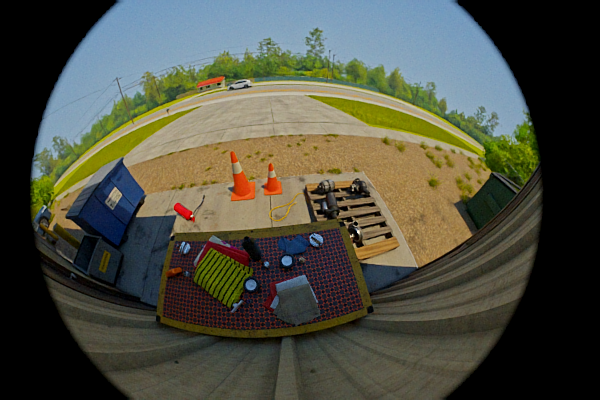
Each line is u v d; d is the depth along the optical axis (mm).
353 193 1951
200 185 2213
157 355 99
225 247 546
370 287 1184
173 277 443
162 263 1287
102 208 982
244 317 379
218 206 1943
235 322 363
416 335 127
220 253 519
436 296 241
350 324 412
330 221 678
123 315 228
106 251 863
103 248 826
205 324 340
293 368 135
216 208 1918
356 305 398
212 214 1845
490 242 179
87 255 703
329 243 583
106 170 1121
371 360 123
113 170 1193
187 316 346
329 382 97
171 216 1789
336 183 2091
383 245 1387
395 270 1265
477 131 35212
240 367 160
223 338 377
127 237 1420
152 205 1922
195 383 73
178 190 2175
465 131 44806
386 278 1221
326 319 375
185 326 317
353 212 1724
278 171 2461
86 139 32572
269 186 2058
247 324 363
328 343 275
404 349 107
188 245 542
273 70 46158
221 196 2075
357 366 121
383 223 1657
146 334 181
